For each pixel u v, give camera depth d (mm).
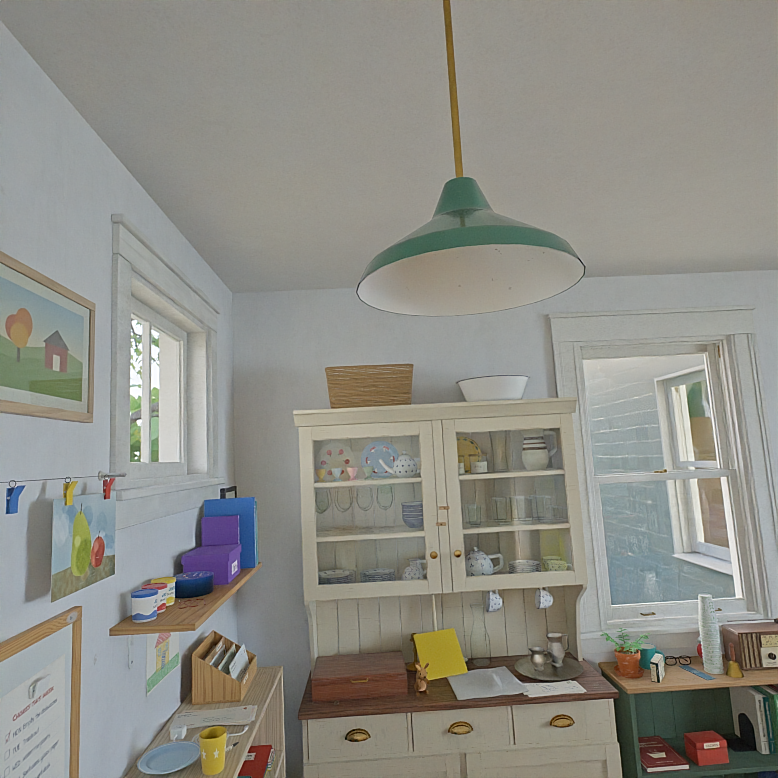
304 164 1688
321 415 2502
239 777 1794
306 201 1928
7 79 1111
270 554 2732
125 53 1202
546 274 868
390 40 1205
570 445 2540
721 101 1484
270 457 2795
